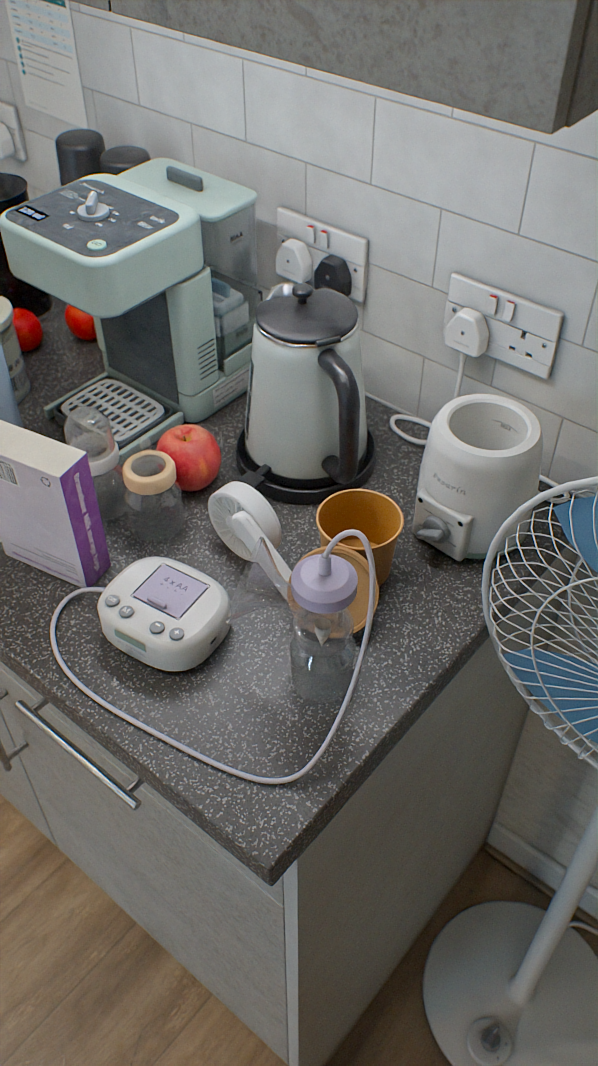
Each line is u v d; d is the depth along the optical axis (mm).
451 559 1041
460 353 1081
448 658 939
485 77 561
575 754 1429
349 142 1049
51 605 991
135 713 891
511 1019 1493
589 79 556
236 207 1083
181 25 697
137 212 1038
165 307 1100
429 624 972
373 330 1191
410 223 1057
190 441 1082
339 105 1030
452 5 550
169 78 1179
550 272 972
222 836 811
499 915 1630
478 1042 1467
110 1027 1515
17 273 1060
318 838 844
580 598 1230
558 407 1064
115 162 1197
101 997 1549
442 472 977
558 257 956
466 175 974
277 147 1124
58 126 1386
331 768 847
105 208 1029
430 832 1263
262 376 1030
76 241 988
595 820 1091
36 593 1003
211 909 1129
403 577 1021
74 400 1222
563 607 1261
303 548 1054
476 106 576
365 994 1461
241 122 1140
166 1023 1520
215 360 1181
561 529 1077
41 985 1563
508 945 1582
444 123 956
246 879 964
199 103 1169
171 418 1198
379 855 1078
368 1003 1527
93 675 923
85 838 1386
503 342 1053
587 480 777
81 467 914
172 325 1114
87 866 1500
